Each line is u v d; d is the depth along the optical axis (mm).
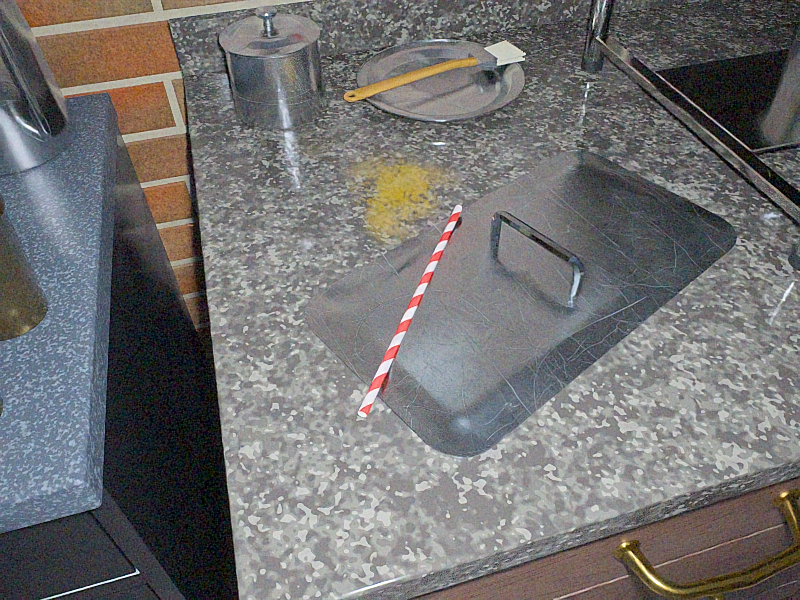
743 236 517
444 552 341
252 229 533
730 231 516
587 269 482
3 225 558
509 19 789
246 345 445
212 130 643
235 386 420
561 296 463
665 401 406
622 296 462
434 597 396
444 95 678
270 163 601
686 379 418
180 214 888
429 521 354
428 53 741
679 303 466
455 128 638
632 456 380
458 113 652
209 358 1099
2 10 550
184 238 916
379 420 400
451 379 413
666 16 818
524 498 362
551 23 809
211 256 510
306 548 344
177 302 896
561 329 441
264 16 599
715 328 449
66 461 395
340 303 462
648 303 462
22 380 439
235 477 374
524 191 552
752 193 556
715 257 495
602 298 461
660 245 500
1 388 435
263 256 509
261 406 409
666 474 371
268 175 587
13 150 598
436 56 740
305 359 435
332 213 546
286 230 531
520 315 451
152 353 668
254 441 391
